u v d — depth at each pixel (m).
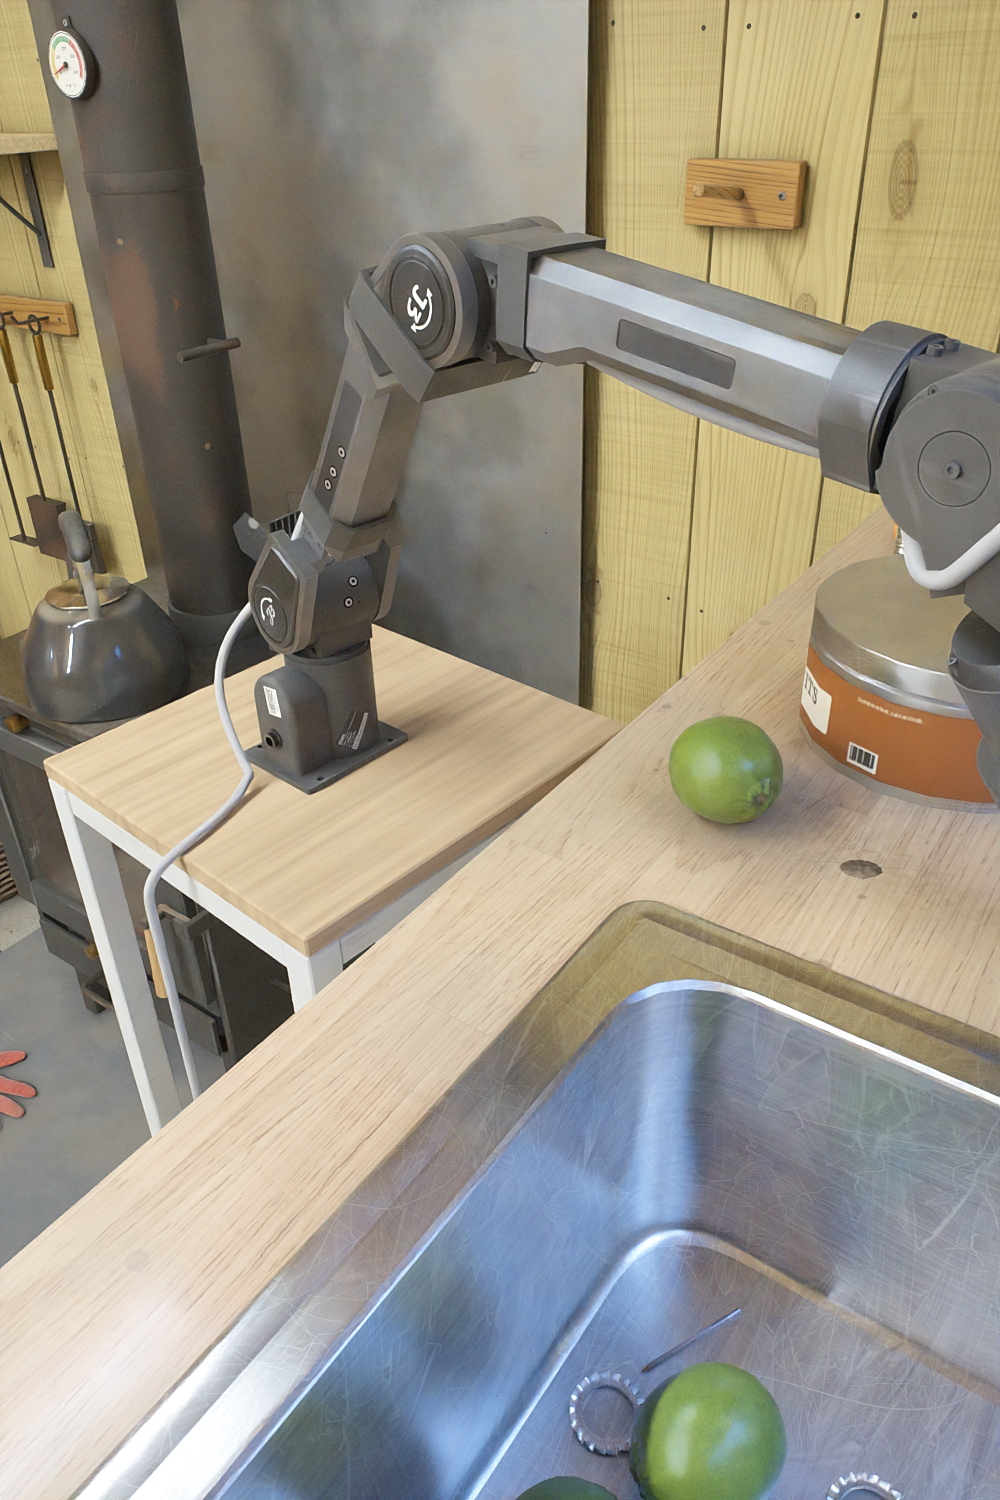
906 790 0.662
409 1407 0.444
